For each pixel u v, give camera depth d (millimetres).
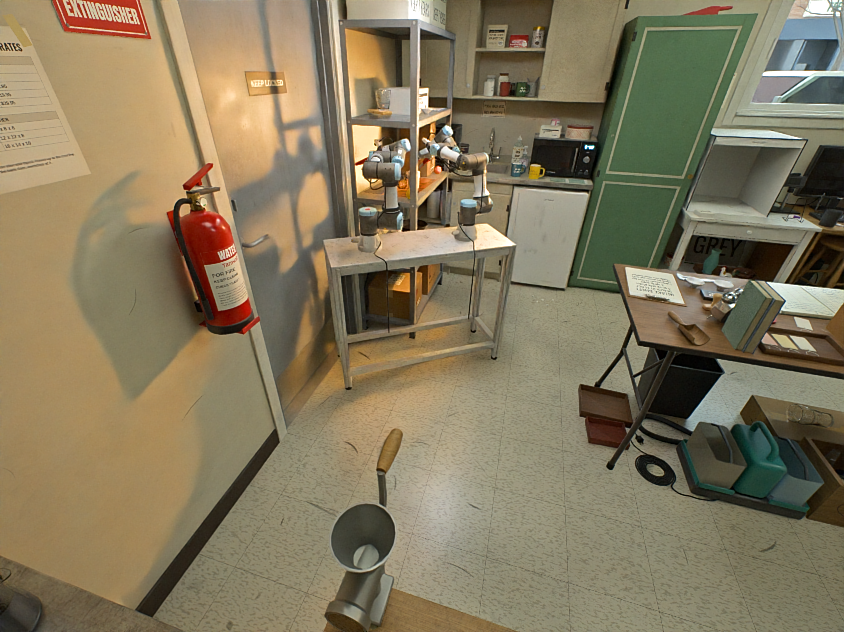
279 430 1910
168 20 1032
